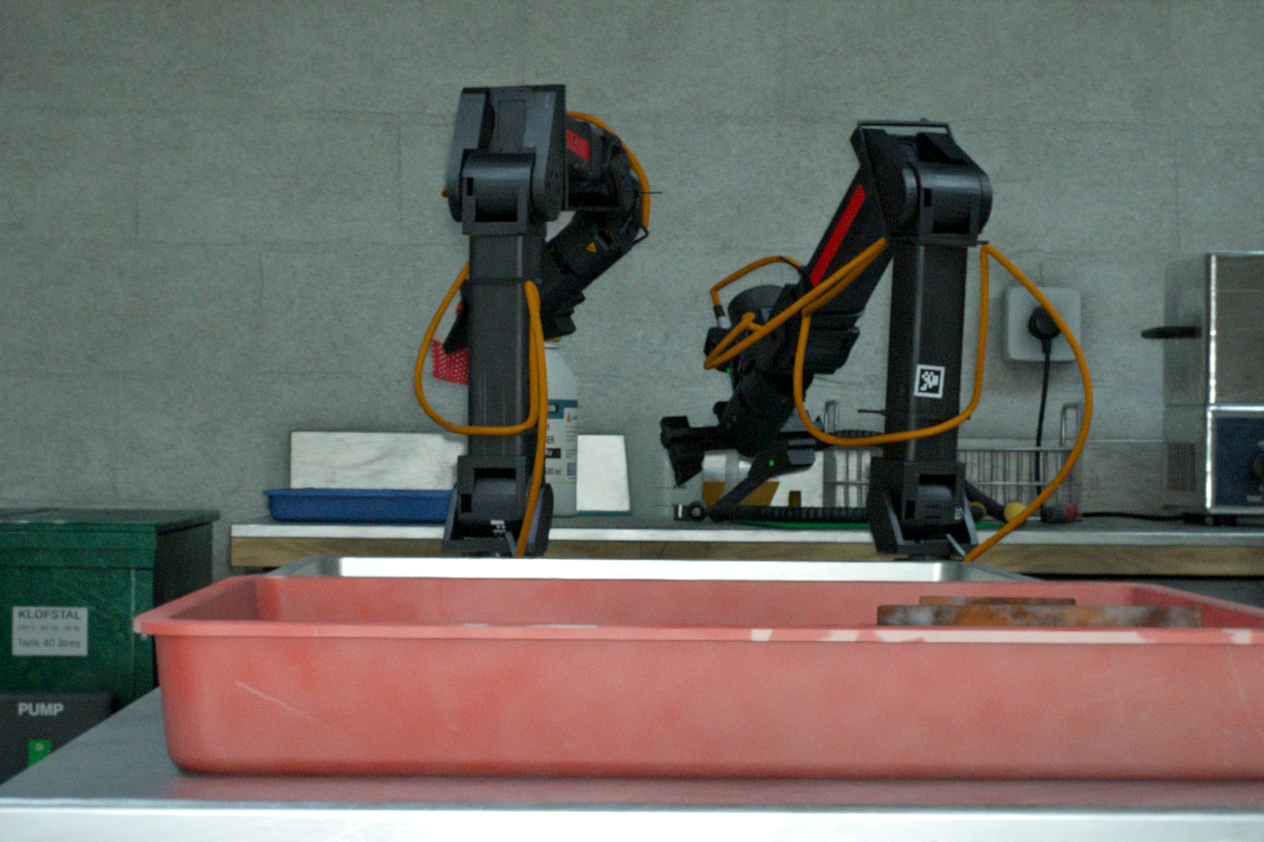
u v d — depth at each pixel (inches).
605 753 32.23
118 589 106.65
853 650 32.22
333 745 32.12
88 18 129.21
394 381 129.49
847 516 108.44
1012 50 130.64
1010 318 128.72
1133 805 30.51
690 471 108.55
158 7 129.33
